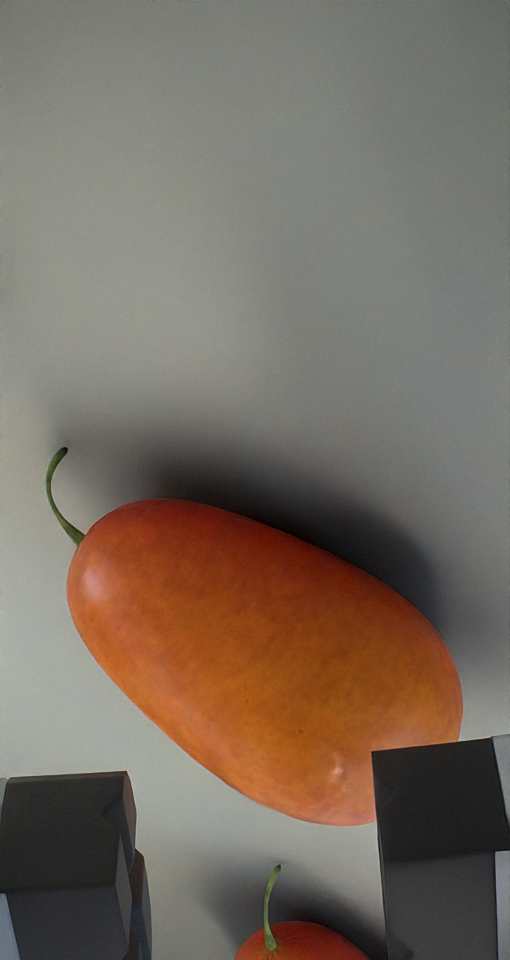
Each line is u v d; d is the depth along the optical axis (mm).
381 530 181
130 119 153
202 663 172
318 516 182
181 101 150
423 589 185
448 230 150
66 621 211
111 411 181
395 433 170
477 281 153
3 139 159
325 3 138
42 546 202
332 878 234
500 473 169
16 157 160
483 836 140
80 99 153
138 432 182
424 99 141
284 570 175
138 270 166
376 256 155
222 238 159
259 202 155
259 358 169
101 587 175
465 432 167
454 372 162
